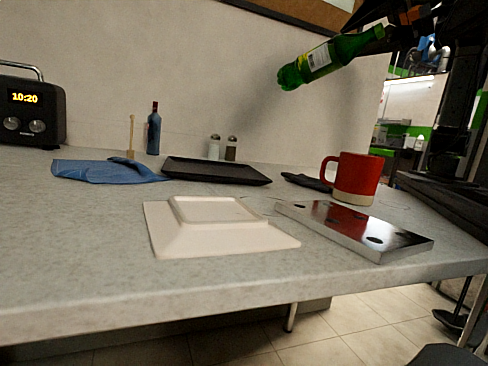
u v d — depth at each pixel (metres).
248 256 0.238
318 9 0.910
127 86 0.768
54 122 0.605
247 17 0.838
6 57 0.657
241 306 0.200
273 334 1.126
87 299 0.158
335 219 0.343
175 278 0.190
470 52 0.633
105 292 0.166
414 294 1.598
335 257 0.261
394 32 0.506
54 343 0.888
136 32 0.742
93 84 0.737
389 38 0.505
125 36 0.735
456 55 0.655
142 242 0.237
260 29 0.862
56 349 0.895
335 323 1.247
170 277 0.191
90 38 0.708
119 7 0.713
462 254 0.317
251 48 0.868
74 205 0.303
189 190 0.438
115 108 0.772
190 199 0.328
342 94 1.043
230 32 0.831
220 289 0.189
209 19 0.800
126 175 0.471
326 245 0.288
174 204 0.288
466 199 0.488
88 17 0.695
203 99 0.855
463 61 0.648
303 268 0.230
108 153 0.700
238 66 0.868
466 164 1.581
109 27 0.716
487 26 0.601
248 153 0.963
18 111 0.577
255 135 0.954
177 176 0.487
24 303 0.148
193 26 0.789
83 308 0.157
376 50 0.520
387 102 4.456
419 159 3.883
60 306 0.152
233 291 0.194
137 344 0.986
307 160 1.065
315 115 1.023
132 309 0.168
